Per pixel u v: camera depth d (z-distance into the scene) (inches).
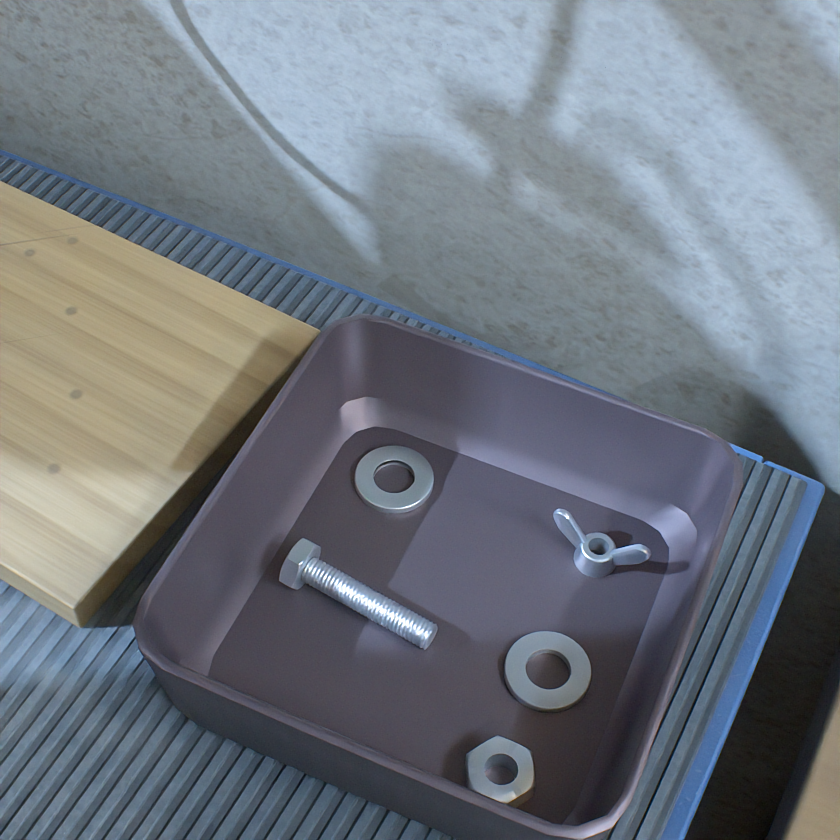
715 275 16.63
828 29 13.35
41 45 19.89
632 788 11.31
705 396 18.31
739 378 17.73
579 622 14.01
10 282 16.58
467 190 17.74
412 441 15.53
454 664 13.64
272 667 13.54
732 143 15.04
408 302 20.06
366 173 18.46
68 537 14.10
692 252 16.55
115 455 14.84
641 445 14.43
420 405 15.49
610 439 14.57
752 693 23.10
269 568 14.32
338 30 16.77
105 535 14.14
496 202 17.63
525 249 18.00
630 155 15.92
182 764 12.96
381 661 13.63
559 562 14.50
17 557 13.91
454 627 13.92
